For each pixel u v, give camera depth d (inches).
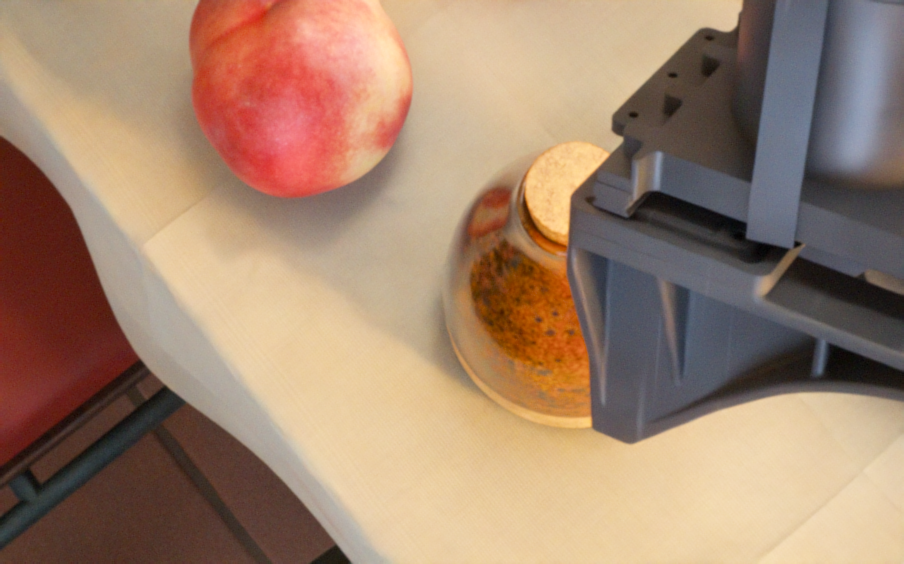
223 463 59.11
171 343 32.33
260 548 58.24
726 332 17.40
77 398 41.93
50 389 41.31
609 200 16.45
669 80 17.44
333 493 28.36
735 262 16.05
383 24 27.94
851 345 15.73
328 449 28.49
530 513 27.97
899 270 15.42
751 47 15.85
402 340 28.95
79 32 31.01
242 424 32.90
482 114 30.05
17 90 30.83
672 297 16.99
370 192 29.76
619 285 17.83
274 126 27.25
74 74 30.77
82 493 59.09
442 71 30.33
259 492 58.75
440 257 29.34
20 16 31.18
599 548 27.74
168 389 43.49
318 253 29.49
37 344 41.51
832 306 16.00
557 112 29.98
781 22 14.94
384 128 27.98
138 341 33.94
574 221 16.74
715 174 15.96
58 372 41.35
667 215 16.57
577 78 30.14
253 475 58.93
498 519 27.98
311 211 29.72
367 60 27.43
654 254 16.41
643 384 18.43
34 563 58.46
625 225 16.45
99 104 30.56
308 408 28.71
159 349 33.18
